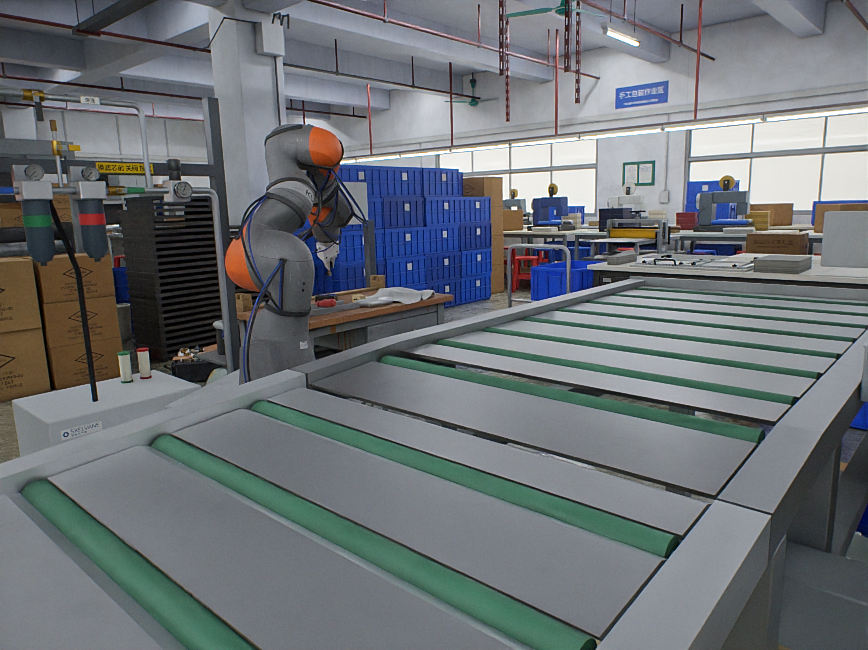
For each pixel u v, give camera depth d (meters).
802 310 1.218
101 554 0.474
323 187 2.009
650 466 0.549
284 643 0.369
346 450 0.625
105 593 0.427
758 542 0.443
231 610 0.401
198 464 0.620
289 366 1.707
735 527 0.454
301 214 1.785
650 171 10.256
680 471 0.537
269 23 6.572
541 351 0.939
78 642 0.382
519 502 0.512
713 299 1.373
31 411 2.021
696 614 0.370
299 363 1.719
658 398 0.703
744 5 8.423
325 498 0.534
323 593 0.411
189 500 0.547
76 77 9.613
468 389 0.775
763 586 0.497
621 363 0.858
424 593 0.410
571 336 1.037
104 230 1.811
